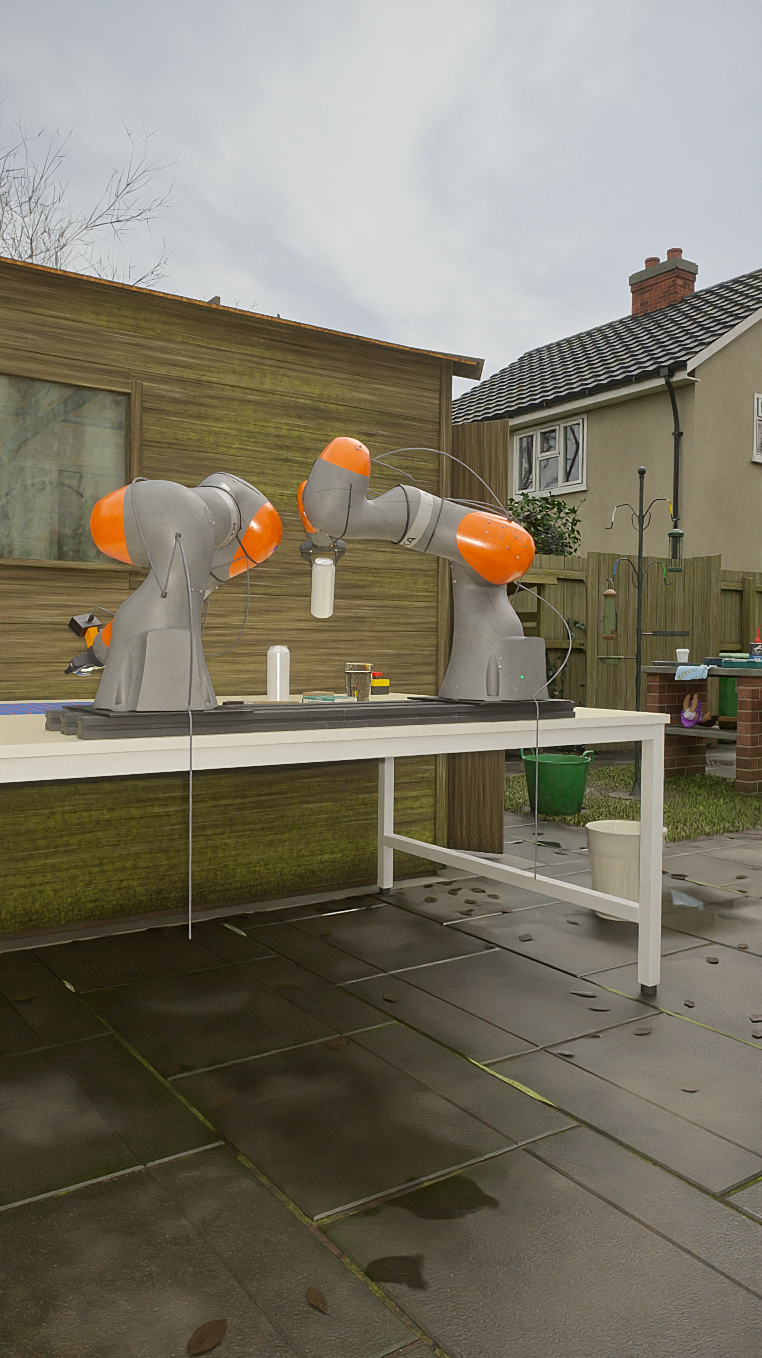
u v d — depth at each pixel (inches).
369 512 87.63
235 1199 63.50
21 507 238.13
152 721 70.88
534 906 136.67
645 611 333.16
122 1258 57.30
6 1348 49.90
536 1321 52.27
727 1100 78.15
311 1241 59.08
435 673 152.14
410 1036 90.44
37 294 117.14
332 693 117.06
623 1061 85.39
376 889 144.49
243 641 133.62
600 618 321.05
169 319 126.46
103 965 109.61
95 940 118.82
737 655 374.25
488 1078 81.74
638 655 238.34
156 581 72.66
